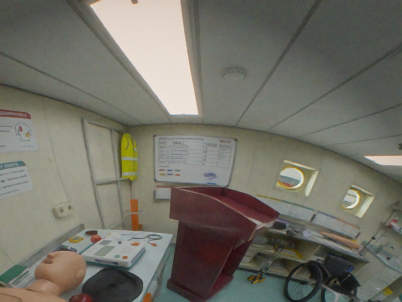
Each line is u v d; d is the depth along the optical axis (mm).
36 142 438
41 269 483
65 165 711
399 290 870
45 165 595
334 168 617
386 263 764
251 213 932
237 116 464
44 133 426
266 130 589
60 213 859
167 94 294
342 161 496
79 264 571
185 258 1266
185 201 806
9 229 630
